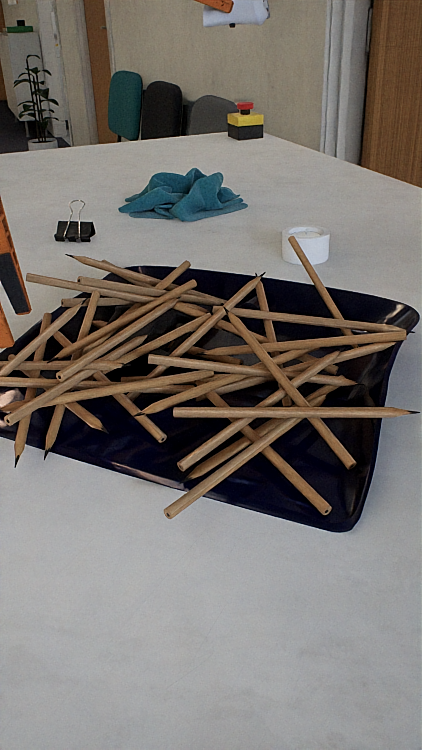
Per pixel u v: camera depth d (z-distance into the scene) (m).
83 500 0.450
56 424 0.507
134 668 0.335
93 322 0.641
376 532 0.414
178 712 0.313
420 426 0.515
